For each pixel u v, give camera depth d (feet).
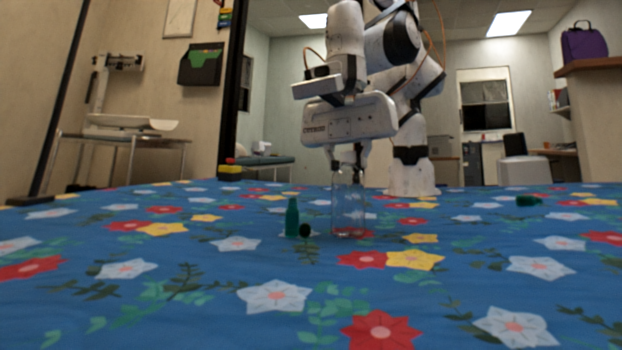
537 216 2.026
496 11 15.963
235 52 7.661
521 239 1.576
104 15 8.995
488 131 22.695
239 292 1.030
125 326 0.815
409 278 1.172
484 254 1.395
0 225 1.640
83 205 2.104
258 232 1.780
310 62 18.698
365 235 1.782
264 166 13.600
